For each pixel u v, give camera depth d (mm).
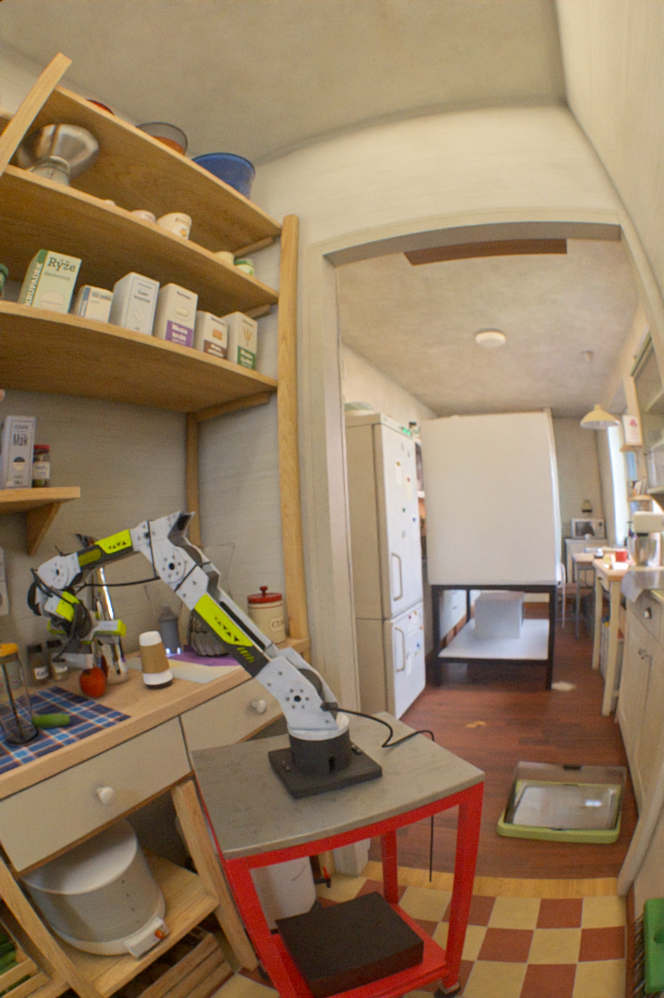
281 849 499
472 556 3026
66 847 488
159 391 1017
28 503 659
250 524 1281
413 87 702
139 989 577
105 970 470
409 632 2786
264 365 1201
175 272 847
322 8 323
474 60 529
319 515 1190
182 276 878
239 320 1031
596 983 651
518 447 2801
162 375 907
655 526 2218
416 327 3178
